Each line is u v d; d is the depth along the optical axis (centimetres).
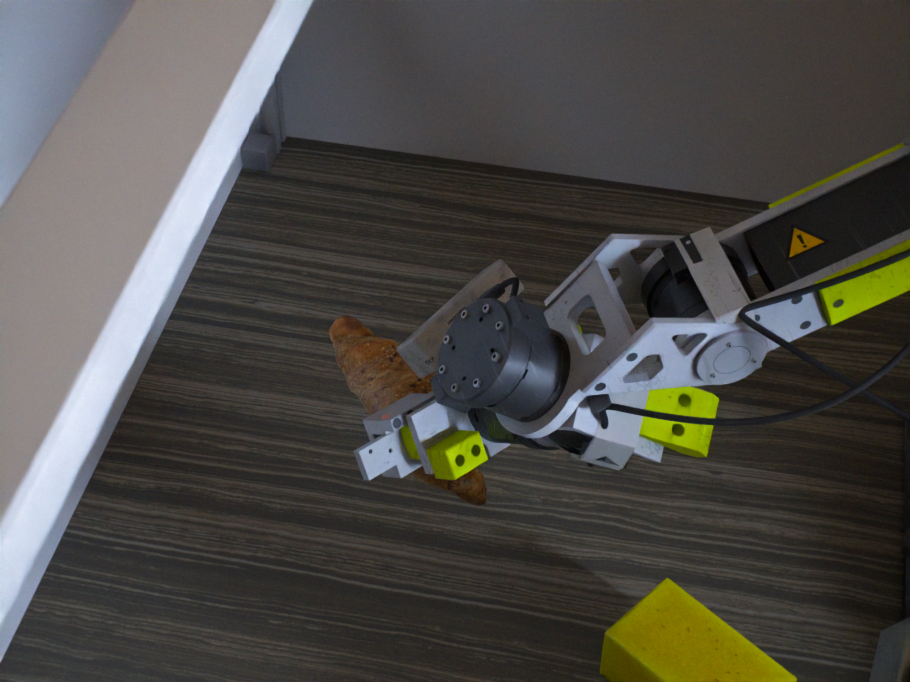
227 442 127.8
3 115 99.6
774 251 85.2
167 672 112.3
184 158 32.1
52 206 31.0
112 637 114.4
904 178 84.8
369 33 145.0
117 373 29.3
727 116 143.1
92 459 124.8
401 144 154.0
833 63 136.5
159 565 119.0
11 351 28.2
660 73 141.2
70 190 31.4
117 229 30.6
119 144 32.5
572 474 125.4
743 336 83.0
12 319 28.8
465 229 146.6
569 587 117.6
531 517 122.3
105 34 114.0
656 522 122.0
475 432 94.3
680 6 135.7
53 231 30.5
